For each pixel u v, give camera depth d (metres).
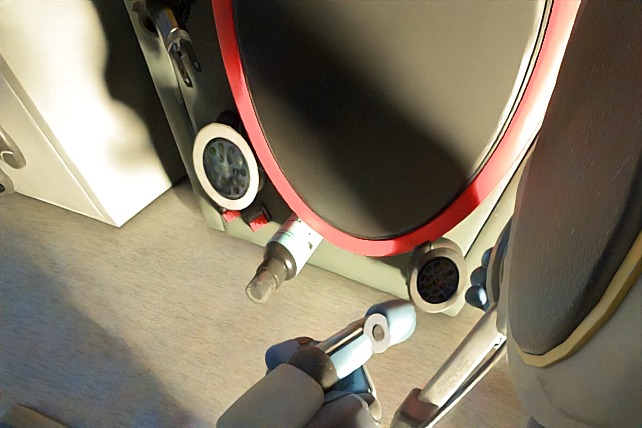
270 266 0.222
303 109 0.162
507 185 0.192
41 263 0.290
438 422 0.267
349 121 0.160
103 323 0.269
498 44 0.113
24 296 0.271
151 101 0.292
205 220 0.345
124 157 0.292
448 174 0.165
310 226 0.238
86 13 0.211
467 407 0.278
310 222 0.233
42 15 0.189
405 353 0.296
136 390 0.245
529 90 0.122
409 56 0.127
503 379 0.297
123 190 0.306
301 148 0.183
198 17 0.166
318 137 0.173
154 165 0.327
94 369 0.249
